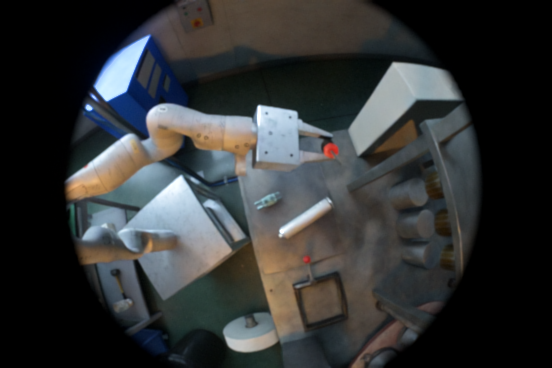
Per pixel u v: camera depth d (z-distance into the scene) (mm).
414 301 660
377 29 1425
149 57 994
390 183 779
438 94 383
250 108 1756
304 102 1764
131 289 1208
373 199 766
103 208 1572
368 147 697
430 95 380
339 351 627
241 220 1546
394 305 500
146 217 854
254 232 746
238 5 1054
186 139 1702
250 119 366
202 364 872
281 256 715
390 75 436
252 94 1790
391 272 699
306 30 1443
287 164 380
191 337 1160
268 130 379
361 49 1751
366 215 753
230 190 1597
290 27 1386
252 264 1473
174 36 1151
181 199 871
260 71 1855
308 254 715
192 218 852
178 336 1319
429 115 479
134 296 1195
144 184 1619
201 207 863
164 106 304
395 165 423
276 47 1609
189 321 1360
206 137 339
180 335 1323
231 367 1255
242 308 1395
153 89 1113
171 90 1403
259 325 1079
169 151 349
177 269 803
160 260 810
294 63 1877
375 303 672
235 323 1161
